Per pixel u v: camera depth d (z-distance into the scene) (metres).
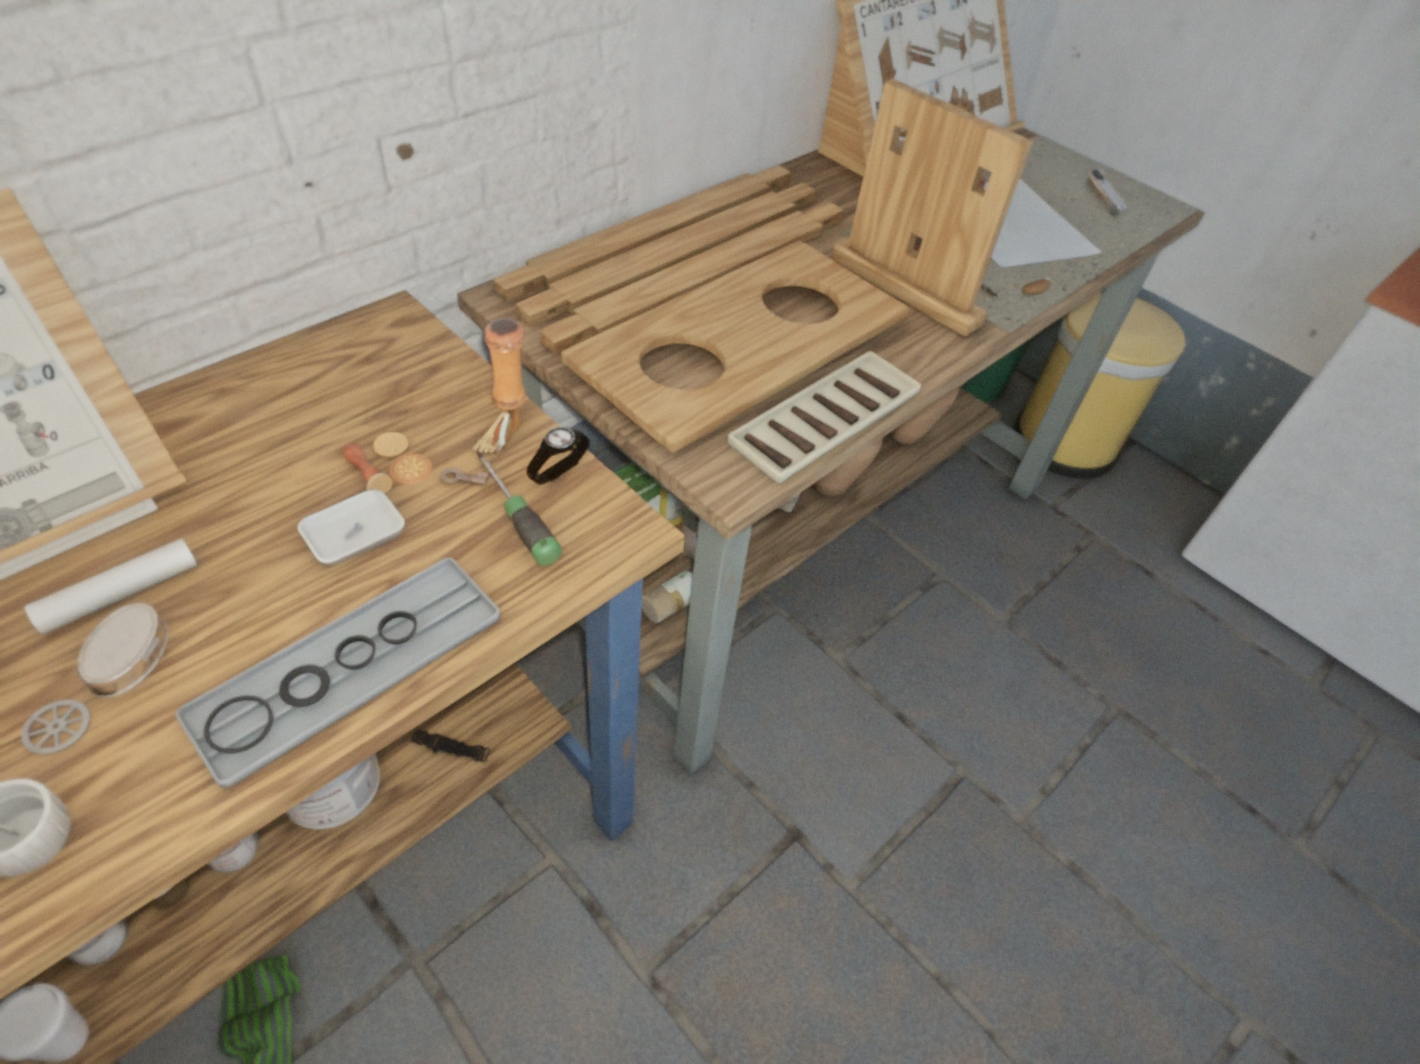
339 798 1.445
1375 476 1.855
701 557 1.316
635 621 1.199
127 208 1.023
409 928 1.569
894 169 1.399
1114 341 2.177
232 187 1.092
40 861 0.762
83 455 0.986
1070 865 1.742
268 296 1.209
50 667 0.896
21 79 0.892
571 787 1.763
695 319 1.368
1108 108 2.194
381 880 1.619
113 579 0.933
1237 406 2.314
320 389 1.191
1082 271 1.608
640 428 1.252
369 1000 1.495
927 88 1.756
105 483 1.002
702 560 1.318
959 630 2.087
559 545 1.016
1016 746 1.899
